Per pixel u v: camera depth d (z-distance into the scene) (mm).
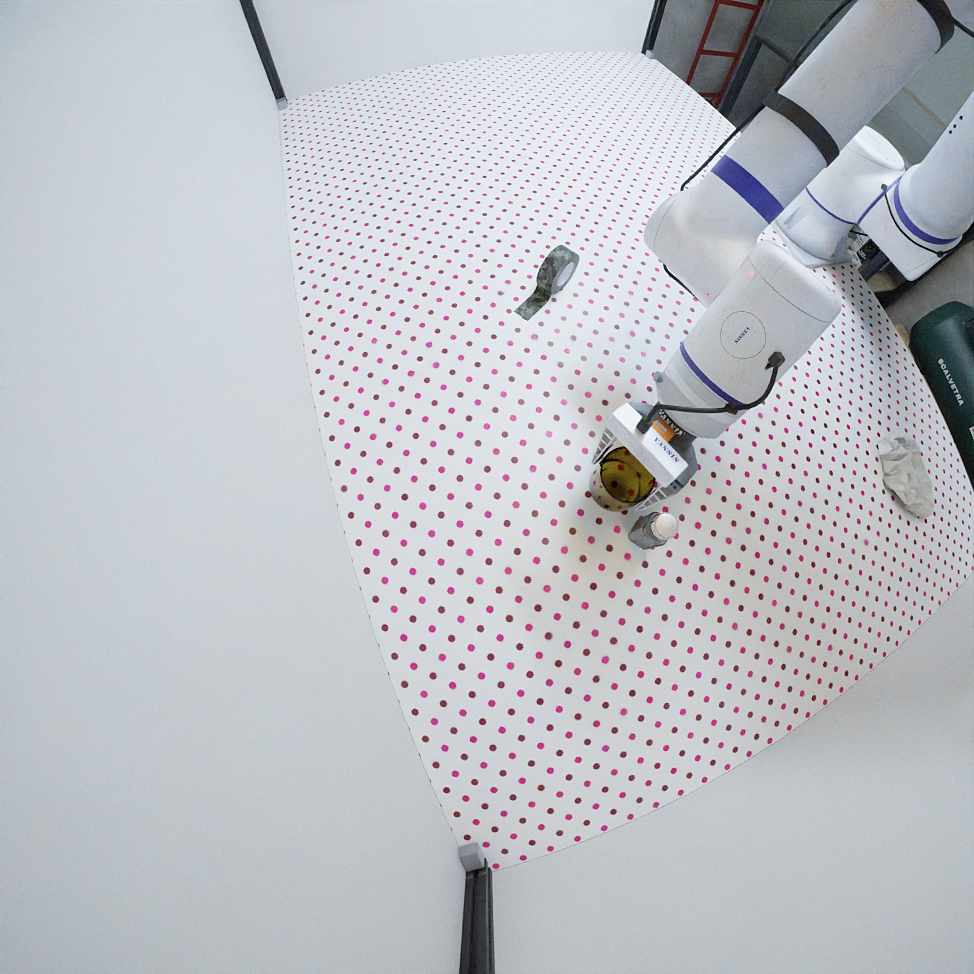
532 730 520
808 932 190
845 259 763
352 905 197
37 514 113
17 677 82
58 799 76
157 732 137
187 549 217
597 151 826
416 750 504
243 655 235
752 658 547
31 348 121
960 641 434
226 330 358
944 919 125
